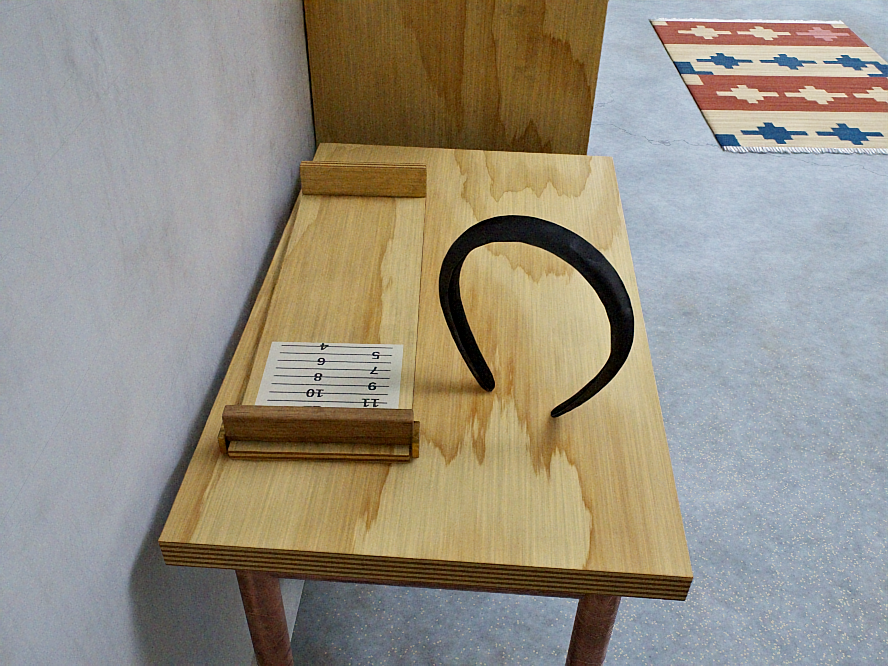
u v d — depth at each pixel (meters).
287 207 0.861
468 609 0.970
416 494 0.529
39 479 0.396
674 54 2.339
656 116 2.030
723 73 2.238
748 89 2.157
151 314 0.520
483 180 0.848
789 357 1.334
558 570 0.489
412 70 0.911
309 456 0.545
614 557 0.495
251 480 0.535
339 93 0.934
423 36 0.887
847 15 2.636
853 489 1.123
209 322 0.632
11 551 0.376
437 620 0.959
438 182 0.843
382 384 0.594
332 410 0.539
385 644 0.934
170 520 0.510
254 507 0.519
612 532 0.509
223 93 0.635
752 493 1.114
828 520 1.082
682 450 1.172
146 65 0.491
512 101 0.926
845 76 2.236
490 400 0.597
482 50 0.892
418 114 0.943
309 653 0.924
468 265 0.729
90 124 0.427
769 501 1.104
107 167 0.448
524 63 0.898
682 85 2.181
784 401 1.254
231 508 0.518
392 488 0.532
